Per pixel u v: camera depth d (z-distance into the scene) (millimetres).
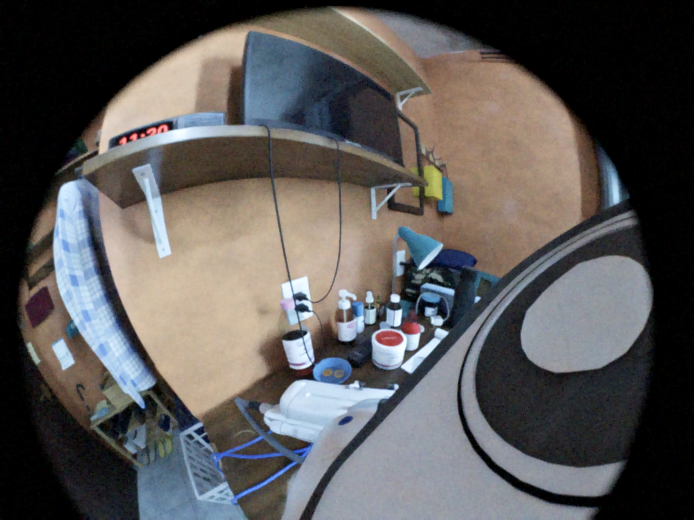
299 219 421
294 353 447
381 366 483
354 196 511
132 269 198
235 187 284
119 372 226
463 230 1058
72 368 375
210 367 380
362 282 682
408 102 469
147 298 237
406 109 485
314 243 480
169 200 203
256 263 388
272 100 158
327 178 404
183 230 249
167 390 1050
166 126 74
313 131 243
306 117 216
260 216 351
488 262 1019
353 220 546
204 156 140
